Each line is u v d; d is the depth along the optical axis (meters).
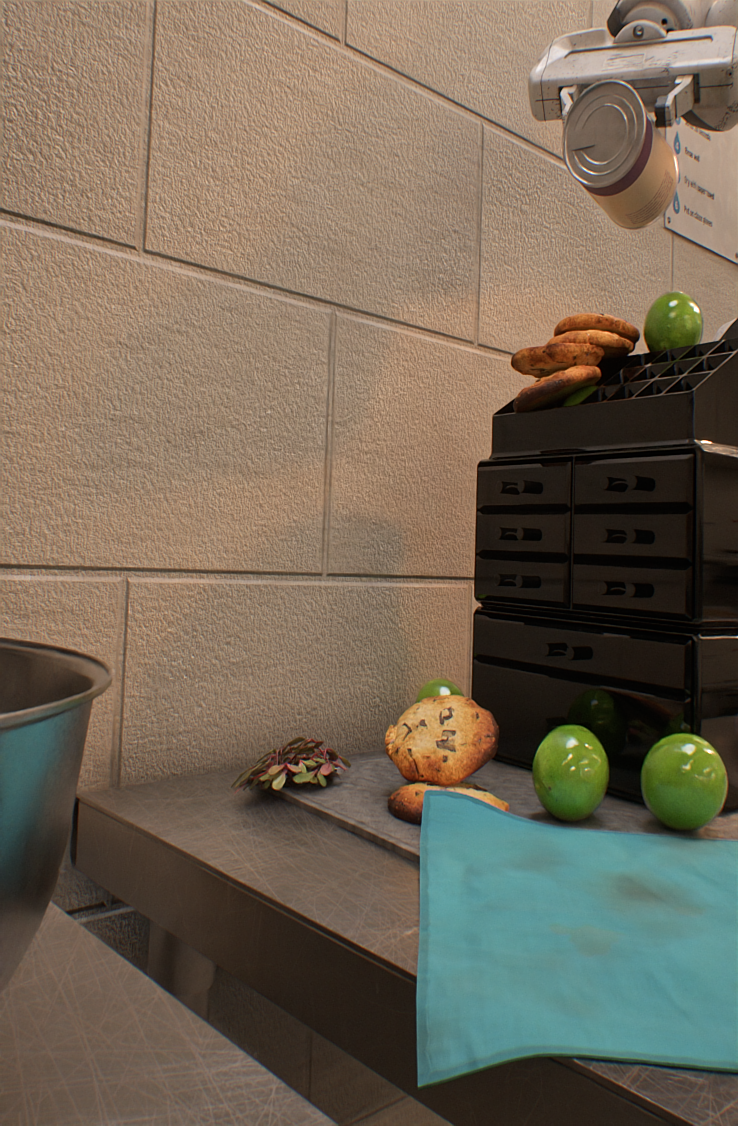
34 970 0.371
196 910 0.547
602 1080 0.339
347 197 0.894
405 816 0.627
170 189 0.764
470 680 0.995
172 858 0.571
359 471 0.896
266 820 0.632
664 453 0.721
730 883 0.532
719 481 0.689
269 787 0.704
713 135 1.383
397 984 0.420
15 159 0.678
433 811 0.615
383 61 0.931
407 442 0.940
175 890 0.566
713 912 0.486
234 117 0.808
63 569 0.695
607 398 0.763
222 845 0.575
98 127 0.722
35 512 0.681
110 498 0.721
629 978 0.412
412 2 0.961
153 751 0.741
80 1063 0.307
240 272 0.809
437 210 0.979
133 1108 0.284
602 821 0.653
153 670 0.743
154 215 0.753
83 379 0.709
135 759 0.730
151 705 0.741
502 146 1.054
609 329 0.842
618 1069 0.343
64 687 0.336
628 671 0.709
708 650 0.674
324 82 0.878
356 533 0.891
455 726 0.682
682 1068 0.346
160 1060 0.311
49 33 0.698
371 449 0.907
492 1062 0.353
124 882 0.614
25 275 0.681
